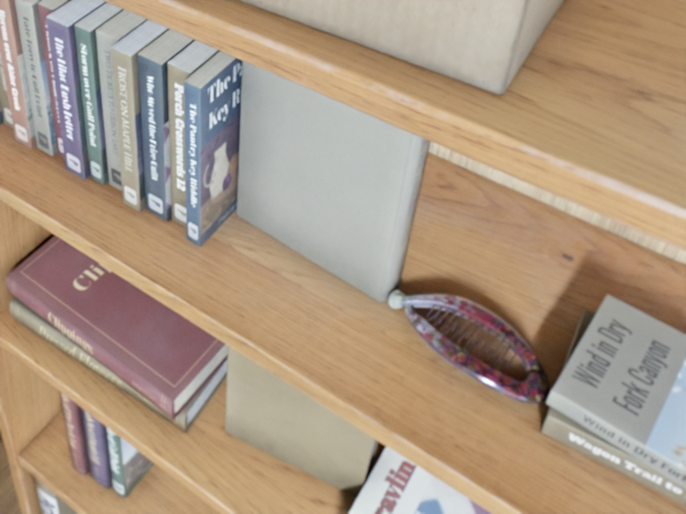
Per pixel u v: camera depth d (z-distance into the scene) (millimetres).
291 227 729
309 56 462
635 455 568
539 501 569
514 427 611
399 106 437
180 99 680
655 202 375
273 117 677
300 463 869
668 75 441
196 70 663
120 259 740
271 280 718
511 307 691
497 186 796
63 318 947
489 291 703
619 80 439
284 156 691
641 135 406
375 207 647
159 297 723
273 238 754
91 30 705
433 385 638
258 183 731
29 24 754
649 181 382
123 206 789
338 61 457
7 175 824
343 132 632
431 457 595
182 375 887
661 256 727
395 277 689
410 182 619
